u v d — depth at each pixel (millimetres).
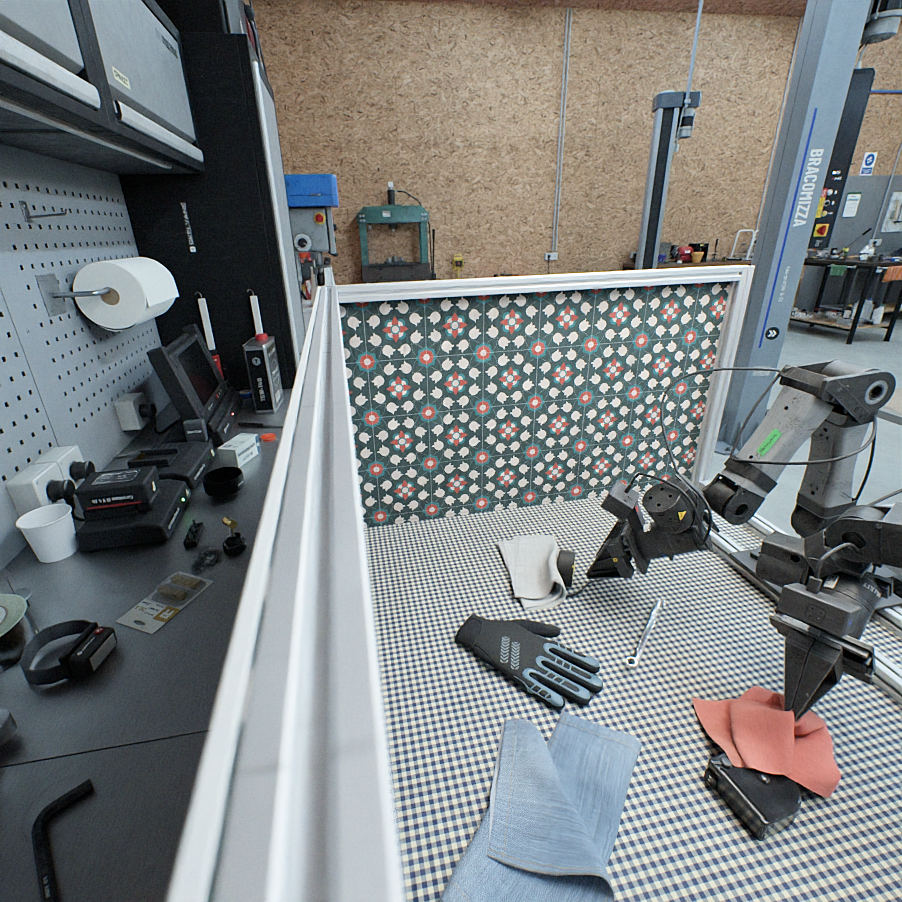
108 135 906
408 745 670
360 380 1026
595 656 799
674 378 1174
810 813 579
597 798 588
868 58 6313
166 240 1533
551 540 1073
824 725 630
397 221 5798
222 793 89
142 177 1459
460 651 817
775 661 779
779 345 3087
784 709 616
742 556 968
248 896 74
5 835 463
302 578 144
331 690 109
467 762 646
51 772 517
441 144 5829
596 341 1097
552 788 585
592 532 1122
